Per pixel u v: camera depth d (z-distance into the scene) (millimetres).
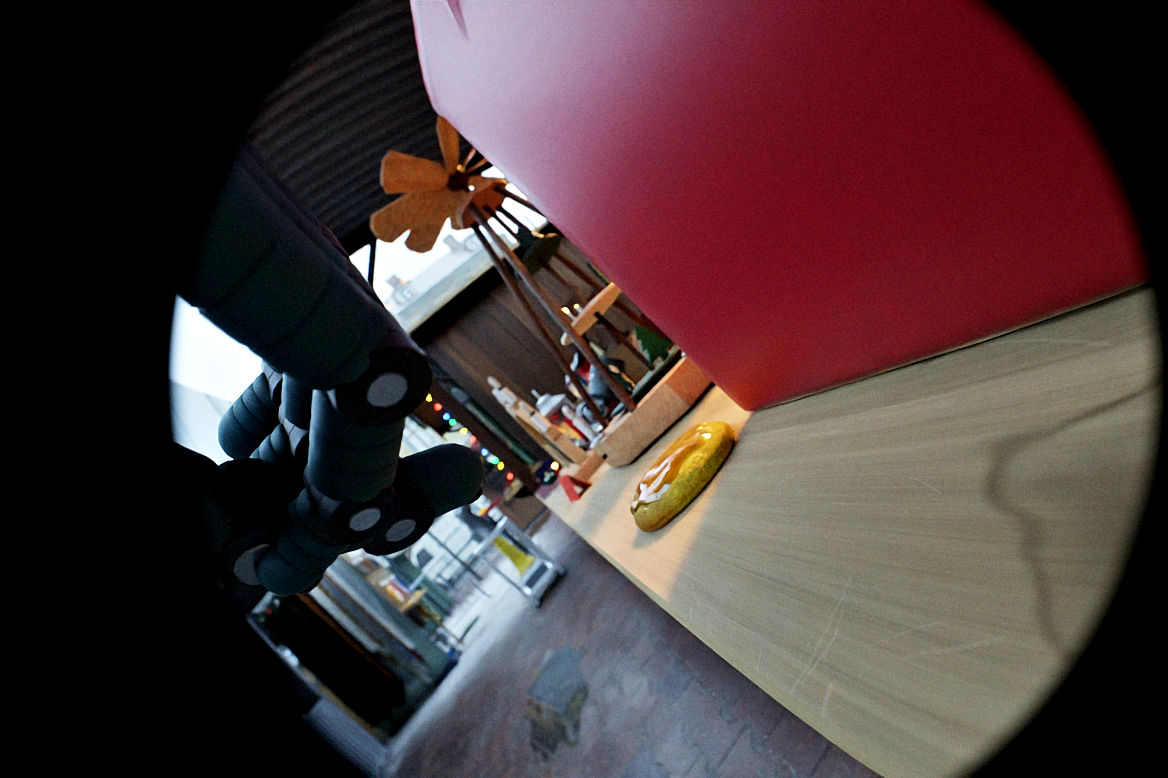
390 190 449
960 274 118
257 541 76
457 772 2331
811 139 118
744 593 137
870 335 159
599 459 730
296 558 79
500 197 565
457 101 224
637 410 461
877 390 169
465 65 194
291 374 61
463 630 6565
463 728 2915
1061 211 88
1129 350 80
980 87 82
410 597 5397
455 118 241
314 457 77
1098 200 80
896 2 80
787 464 183
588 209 221
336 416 72
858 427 159
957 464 105
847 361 179
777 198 142
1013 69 74
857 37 91
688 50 121
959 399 123
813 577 117
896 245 126
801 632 104
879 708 73
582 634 2654
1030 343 113
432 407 5293
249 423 99
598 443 520
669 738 1332
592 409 612
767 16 100
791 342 194
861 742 70
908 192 111
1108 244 84
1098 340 91
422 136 1855
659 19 118
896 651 79
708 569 168
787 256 158
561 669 2470
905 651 78
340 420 72
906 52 87
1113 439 71
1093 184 78
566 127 183
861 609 95
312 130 1386
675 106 139
